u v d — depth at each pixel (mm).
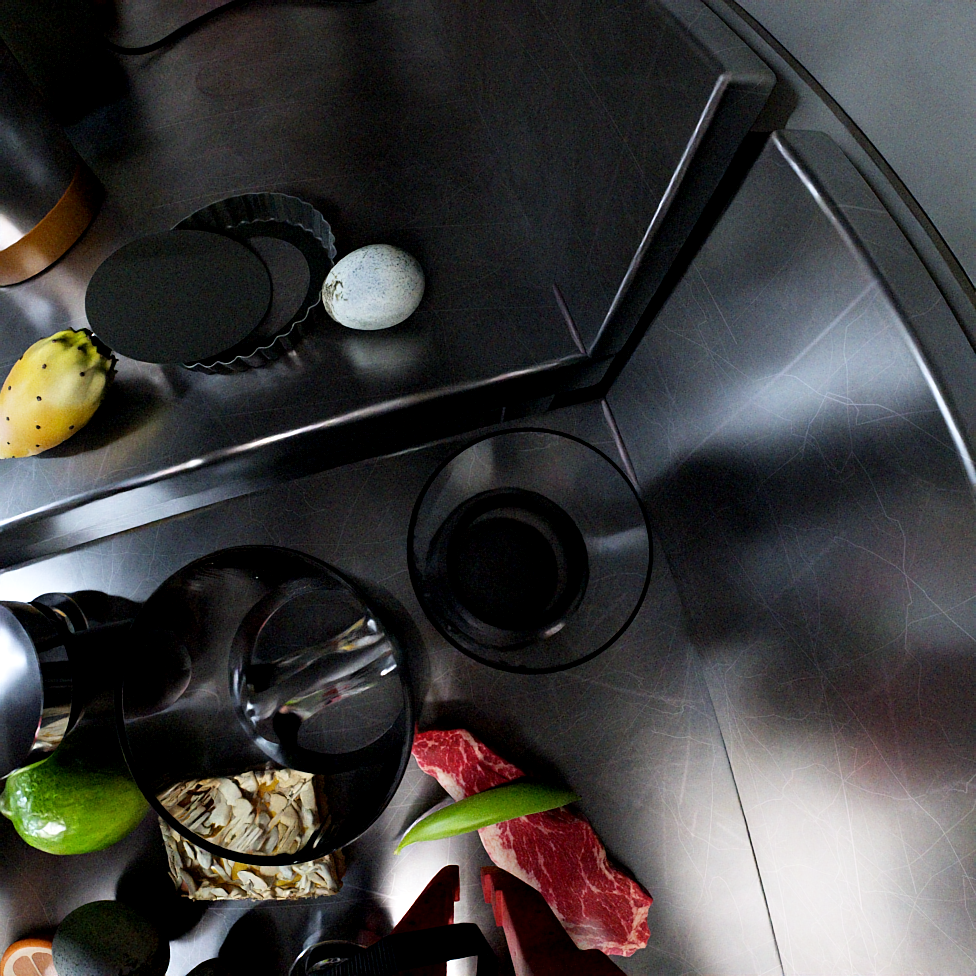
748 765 170
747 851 176
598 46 131
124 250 208
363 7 324
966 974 67
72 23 241
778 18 92
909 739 89
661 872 173
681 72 102
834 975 121
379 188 260
